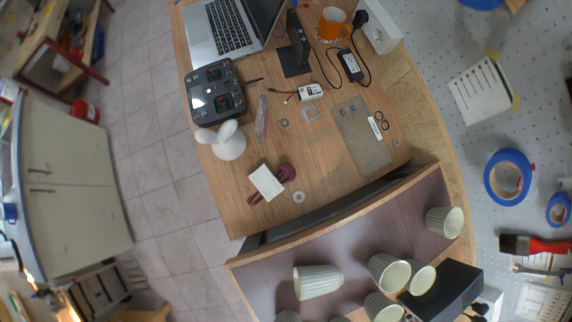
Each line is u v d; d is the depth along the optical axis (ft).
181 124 4.302
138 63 4.589
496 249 0.874
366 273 1.272
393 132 1.925
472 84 0.954
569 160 0.284
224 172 1.781
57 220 1.670
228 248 3.811
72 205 2.154
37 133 1.690
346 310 1.198
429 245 1.321
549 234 0.369
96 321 1.880
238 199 1.738
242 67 1.995
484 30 0.709
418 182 1.432
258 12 1.869
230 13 2.088
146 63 4.594
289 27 1.689
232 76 1.795
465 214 1.262
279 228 2.215
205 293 3.534
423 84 1.431
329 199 1.770
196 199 3.991
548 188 0.444
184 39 2.051
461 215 1.104
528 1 0.318
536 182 0.549
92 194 2.801
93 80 4.449
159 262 3.614
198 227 3.868
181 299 3.440
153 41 4.743
